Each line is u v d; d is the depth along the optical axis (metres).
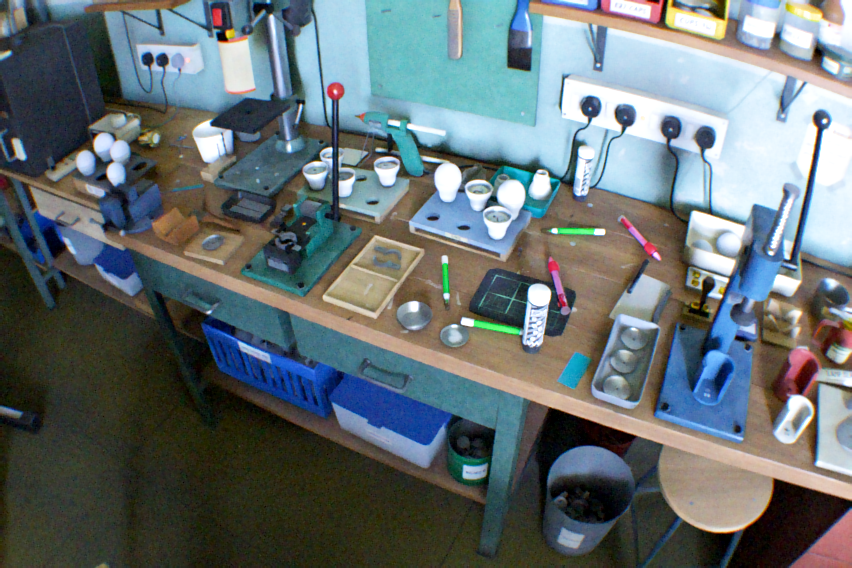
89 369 2.045
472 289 1.132
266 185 1.377
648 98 1.149
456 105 1.413
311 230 1.171
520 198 1.192
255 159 1.472
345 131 1.596
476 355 1.012
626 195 1.367
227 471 1.747
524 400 1.052
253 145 1.573
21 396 1.931
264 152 1.496
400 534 1.599
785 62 0.819
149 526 1.585
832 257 1.179
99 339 2.162
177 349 1.607
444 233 1.219
